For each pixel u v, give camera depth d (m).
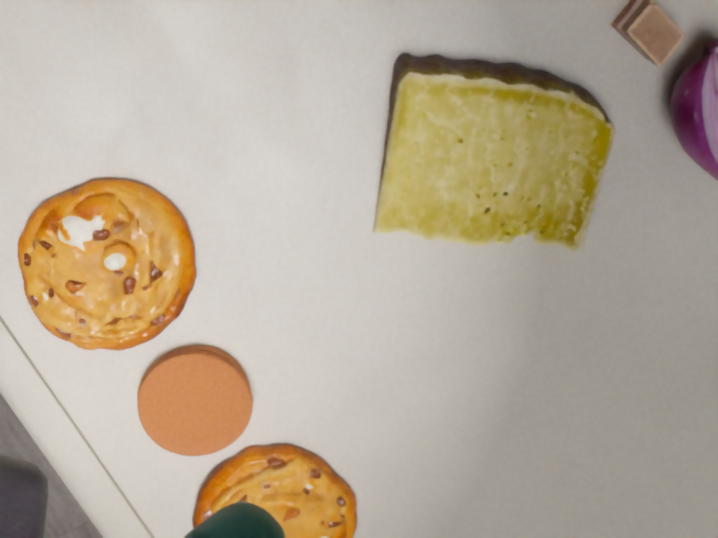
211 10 0.620
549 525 0.674
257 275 0.661
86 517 1.565
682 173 0.592
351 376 0.668
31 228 0.667
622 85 0.586
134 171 0.657
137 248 0.652
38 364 0.709
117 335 0.670
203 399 0.676
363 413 0.674
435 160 0.602
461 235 0.627
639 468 0.650
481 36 0.594
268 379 0.679
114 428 0.712
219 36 0.624
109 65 0.641
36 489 0.119
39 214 0.665
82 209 0.651
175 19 0.626
